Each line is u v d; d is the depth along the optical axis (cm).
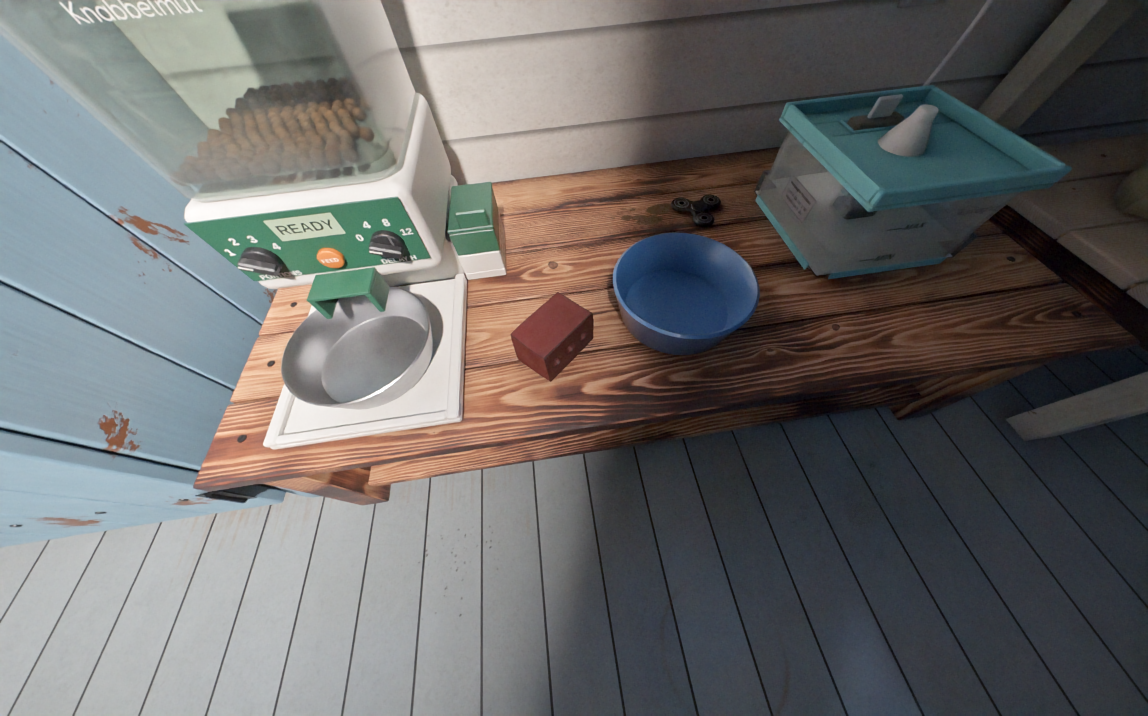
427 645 46.7
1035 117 63.6
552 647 46.0
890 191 32.6
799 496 54.5
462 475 58.5
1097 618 45.1
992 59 53.9
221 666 46.4
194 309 41.6
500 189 57.2
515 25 42.6
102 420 32.0
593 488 56.5
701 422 54.8
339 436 33.7
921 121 36.5
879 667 43.5
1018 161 36.6
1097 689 41.6
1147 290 43.4
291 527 55.4
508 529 53.8
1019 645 44.0
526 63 45.9
